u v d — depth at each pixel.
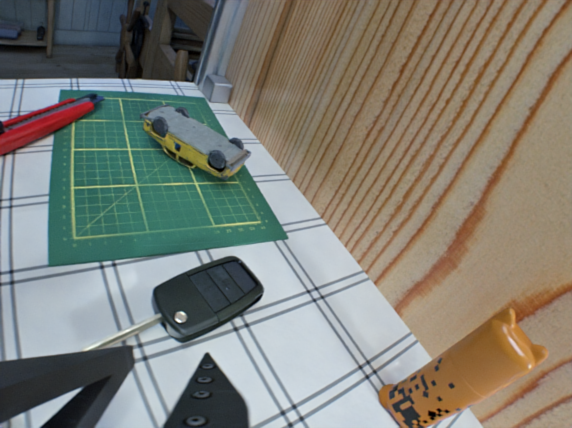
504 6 0.154
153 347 0.165
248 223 0.263
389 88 0.232
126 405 0.137
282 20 0.315
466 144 0.192
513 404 0.174
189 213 0.247
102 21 2.027
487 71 0.172
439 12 0.188
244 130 0.380
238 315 0.197
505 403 0.179
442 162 0.208
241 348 0.185
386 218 0.250
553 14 0.135
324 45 0.276
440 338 0.221
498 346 0.125
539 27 0.142
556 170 0.149
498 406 0.183
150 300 0.185
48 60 1.731
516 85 0.160
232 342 0.186
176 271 0.207
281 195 0.311
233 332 0.191
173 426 0.061
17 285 0.154
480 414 0.194
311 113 0.301
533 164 0.160
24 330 0.139
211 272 0.199
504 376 0.123
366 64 0.244
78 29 1.968
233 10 0.362
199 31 0.736
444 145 0.205
